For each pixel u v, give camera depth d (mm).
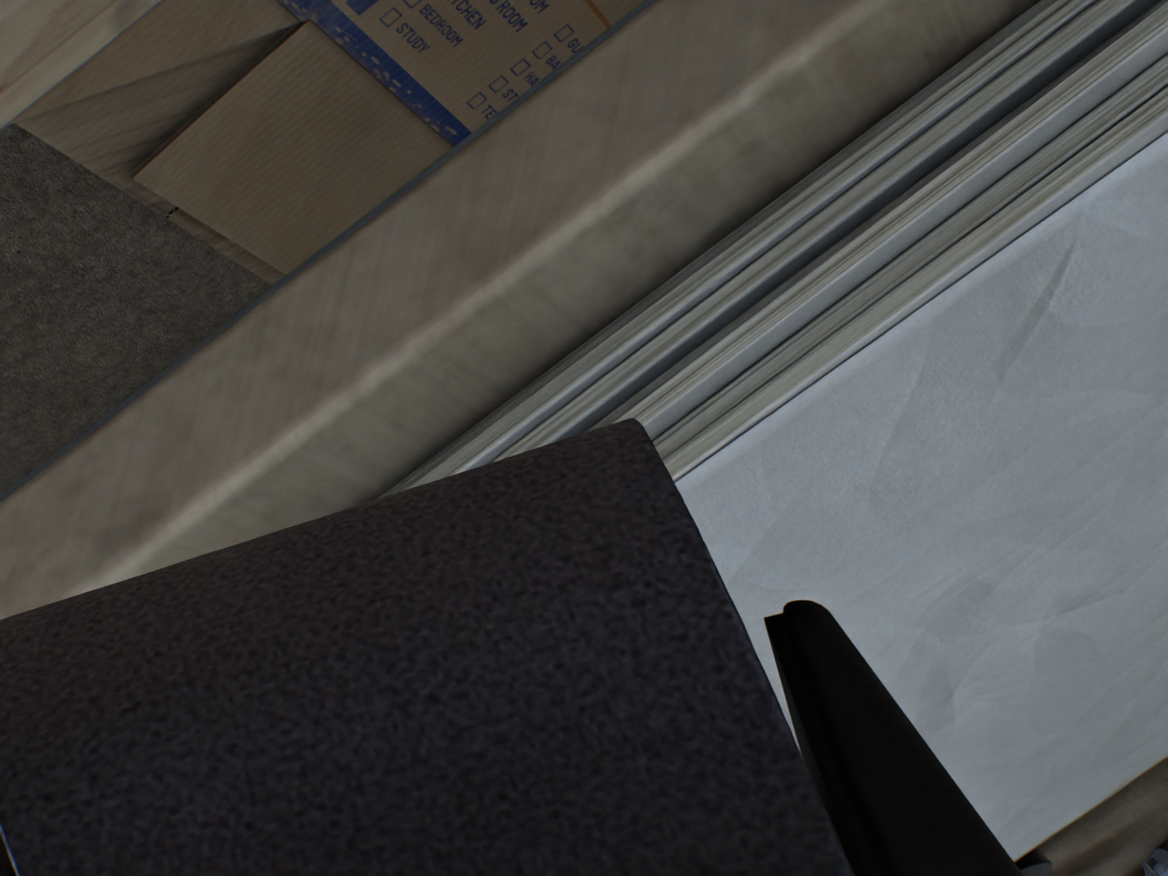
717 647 77
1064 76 256
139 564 254
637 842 72
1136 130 248
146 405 260
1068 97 248
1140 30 247
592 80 251
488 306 249
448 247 251
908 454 296
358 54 1207
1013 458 325
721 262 261
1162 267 290
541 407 264
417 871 72
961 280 254
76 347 1418
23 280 1327
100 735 78
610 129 247
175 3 1087
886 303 253
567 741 75
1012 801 596
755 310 262
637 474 85
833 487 290
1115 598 449
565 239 246
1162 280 294
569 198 246
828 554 314
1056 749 564
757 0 246
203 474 253
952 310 260
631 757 74
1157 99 249
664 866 71
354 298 253
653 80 248
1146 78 250
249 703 78
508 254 247
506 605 80
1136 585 450
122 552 253
